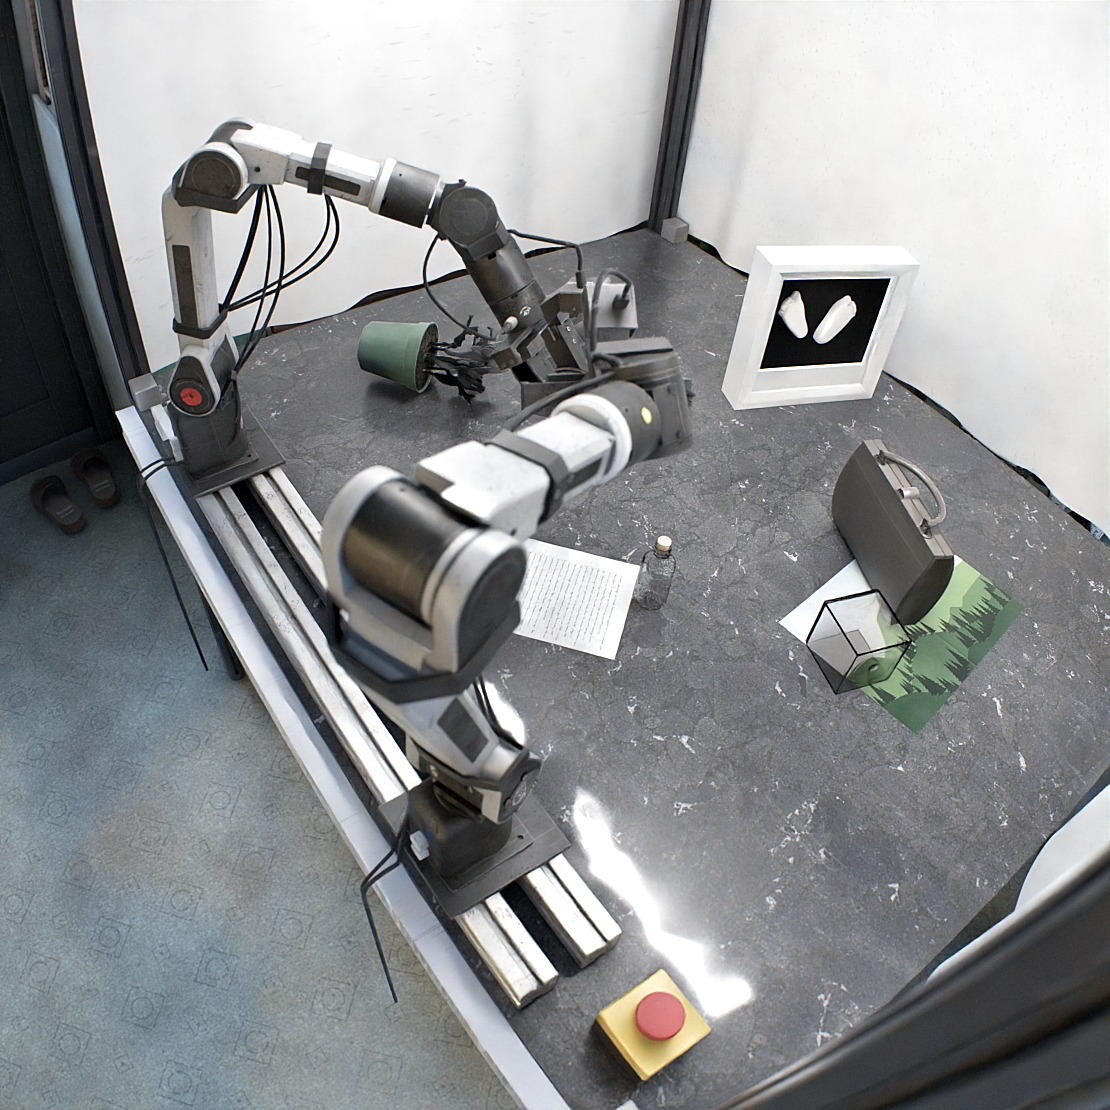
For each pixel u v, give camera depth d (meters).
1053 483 1.223
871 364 1.295
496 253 0.841
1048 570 1.116
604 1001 0.728
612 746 0.904
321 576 0.980
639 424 0.560
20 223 1.822
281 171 0.787
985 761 0.909
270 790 1.654
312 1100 1.277
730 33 1.351
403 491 0.447
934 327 1.292
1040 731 0.937
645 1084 0.679
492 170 1.396
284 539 1.050
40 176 1.706
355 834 0.824
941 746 0.920
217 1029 1.340
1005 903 1.556
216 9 0.972
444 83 1.247
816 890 0.805
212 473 1.068
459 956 0.751
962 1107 0.201
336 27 1.079
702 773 0.887
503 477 0.462
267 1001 1.383
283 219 1.245
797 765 0.898
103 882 1.494
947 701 0.961
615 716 0.928
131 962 1.400
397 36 1.141
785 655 0.994
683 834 0.841
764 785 0.881
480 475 0.458
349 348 1.345
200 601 1.950
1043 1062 0.167
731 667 0.979
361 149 1.251
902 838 0.844
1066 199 1.003
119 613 1.912
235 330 1.350
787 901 0.797
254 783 1.661
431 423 1.231
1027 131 1.004
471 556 0.416
